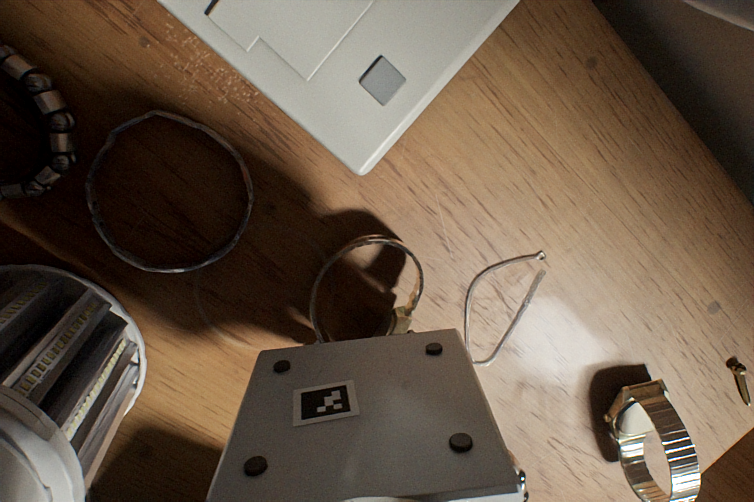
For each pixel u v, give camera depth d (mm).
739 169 304
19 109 215
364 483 129
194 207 238
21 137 218
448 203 256
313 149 238
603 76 247
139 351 249
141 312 250
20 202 226
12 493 148
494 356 287
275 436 151
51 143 206
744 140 274
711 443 335
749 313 306
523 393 300
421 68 209
